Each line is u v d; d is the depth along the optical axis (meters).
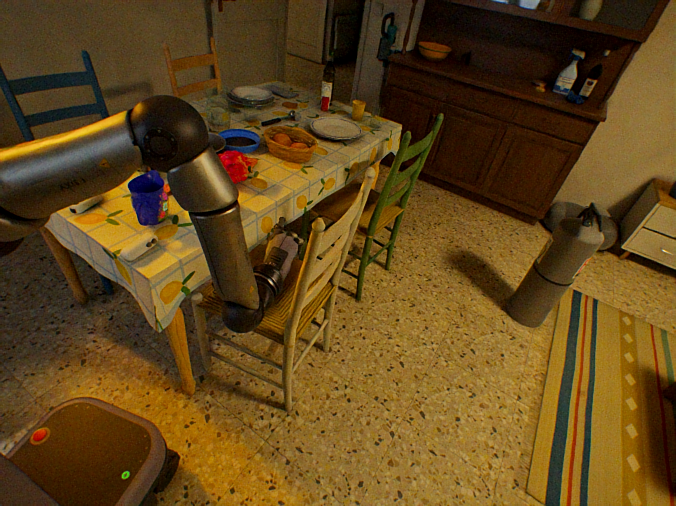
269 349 1.665
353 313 1.898
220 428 1.374
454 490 1.318
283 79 4.011
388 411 1.514
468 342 1.852
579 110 2.262
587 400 1.676
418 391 1.603
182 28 2.877
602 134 2.653
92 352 1.539
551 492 1.351
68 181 0.414
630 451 1.515
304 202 1.417
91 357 1.521
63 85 1.587
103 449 1.053
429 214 2.748
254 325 0.582
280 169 1.427
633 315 2.179
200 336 1.378
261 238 1.266
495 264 2.382
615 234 2.614
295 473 1.292
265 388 1.519
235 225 0.497
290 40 5.856
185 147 0.416
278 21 3.535
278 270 0.649
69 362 1.492
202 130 0.432
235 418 1.409
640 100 2.451
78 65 2.388
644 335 2.052
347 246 1.286
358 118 1.941
